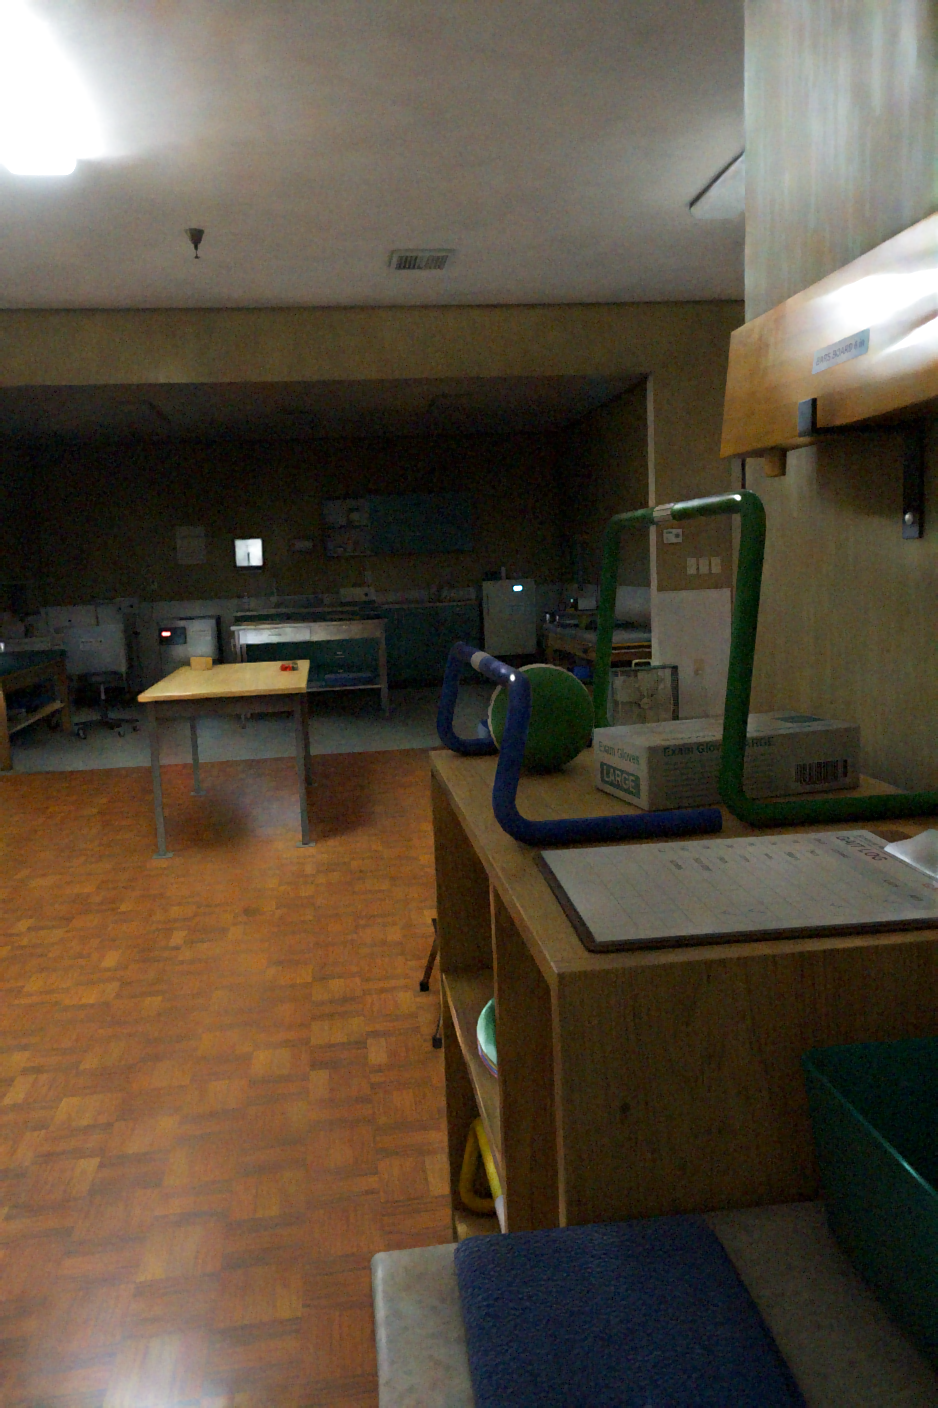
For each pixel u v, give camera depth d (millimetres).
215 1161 2373
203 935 3853
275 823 5517
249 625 8884
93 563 11343
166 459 11312
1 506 10039
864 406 978
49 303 6775
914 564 1077
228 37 3538
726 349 7509
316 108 4093
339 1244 2064
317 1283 1957
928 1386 526
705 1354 519
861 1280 601
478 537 11837
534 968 916
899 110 1063
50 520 11236
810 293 1100
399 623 11220
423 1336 571
